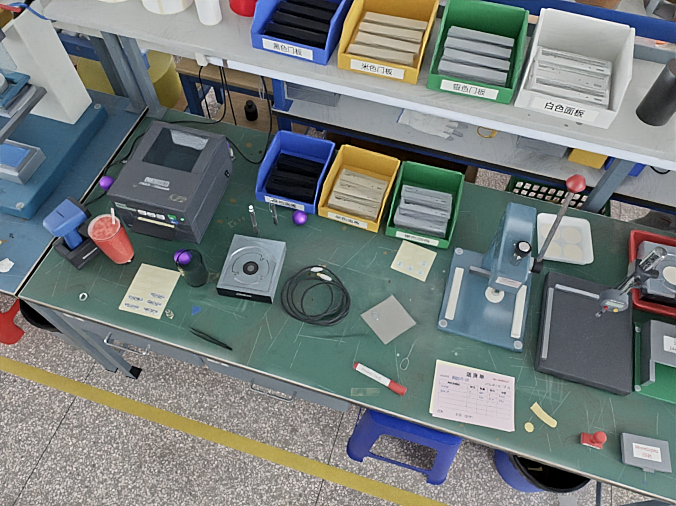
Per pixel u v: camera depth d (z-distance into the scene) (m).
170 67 2.310
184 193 1.318
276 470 1.841
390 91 1.024
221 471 1.835
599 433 1.135
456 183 1.511
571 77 1.013
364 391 1.232
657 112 0.960
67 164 1.546
